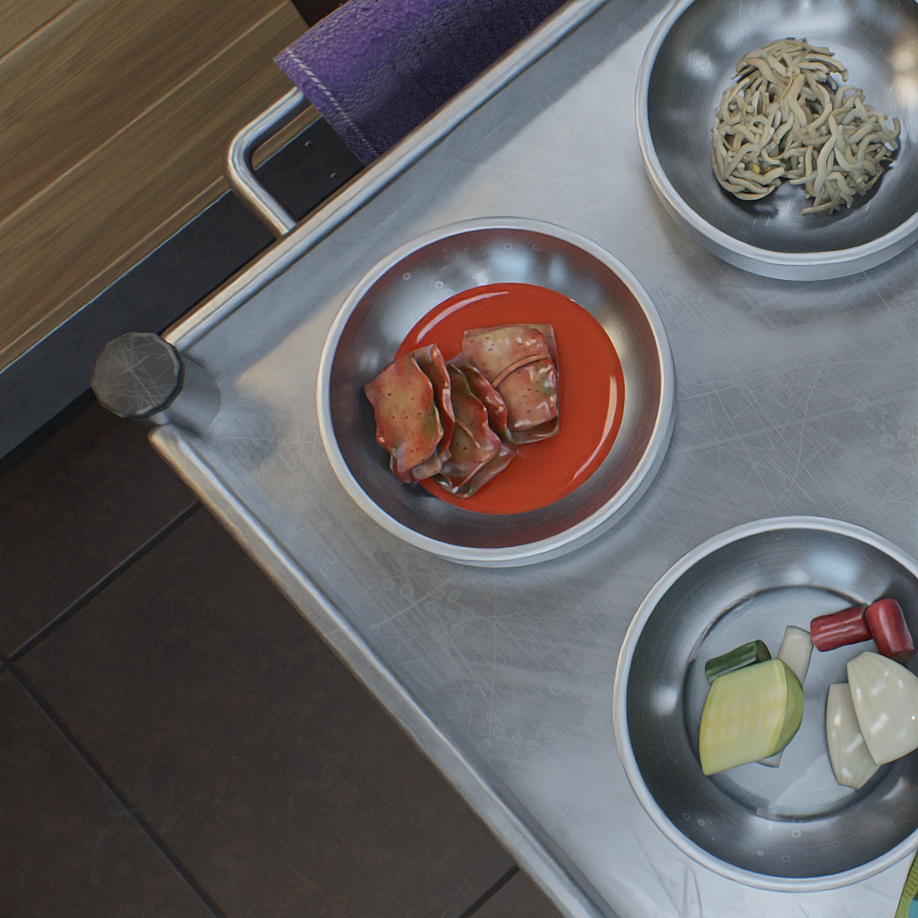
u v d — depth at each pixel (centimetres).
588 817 51.1
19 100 98.4
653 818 48.7
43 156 104.2
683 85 55.3
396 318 53.4
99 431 139.3
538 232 52.6
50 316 119.2
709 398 54.0
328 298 54.6
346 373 52.3
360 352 52.8
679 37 54.9
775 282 54.9
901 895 50.4
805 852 49.8
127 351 50.1
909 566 50.4
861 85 55.9
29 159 103.4
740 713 49.7
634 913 50.5
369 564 52.7
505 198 55.4
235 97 114.5
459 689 51.9
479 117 54.5
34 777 133.2
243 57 111.5
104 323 124.8
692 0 54.4
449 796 133.1
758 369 54.2
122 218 116.0
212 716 134.3
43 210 108.6
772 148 53.4
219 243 128.0
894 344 54.5
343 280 54.8
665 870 50.8
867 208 54.8
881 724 49.0
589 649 52.2
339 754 133.8
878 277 55.0
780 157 53.4
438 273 53.5
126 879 131.6
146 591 136.5
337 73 55.5
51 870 131.7
